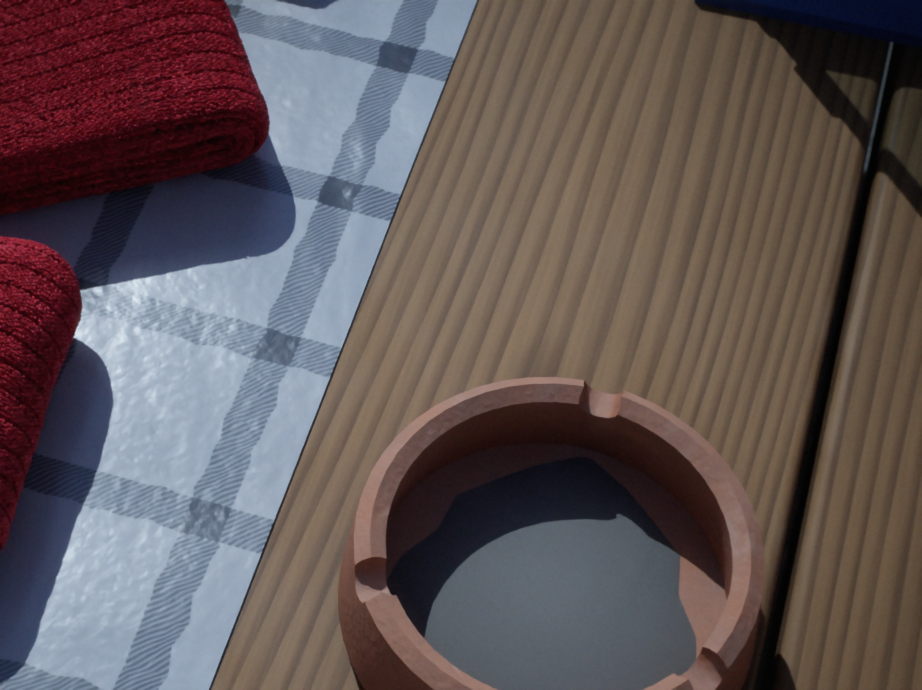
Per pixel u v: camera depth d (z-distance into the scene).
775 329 0.538
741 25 0.605
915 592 0.492
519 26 0.603
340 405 0.520
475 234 0.555
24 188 0.543
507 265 0.549
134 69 0.541
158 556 0.492
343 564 0.476
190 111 0.533
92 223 0.553
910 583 0.493
